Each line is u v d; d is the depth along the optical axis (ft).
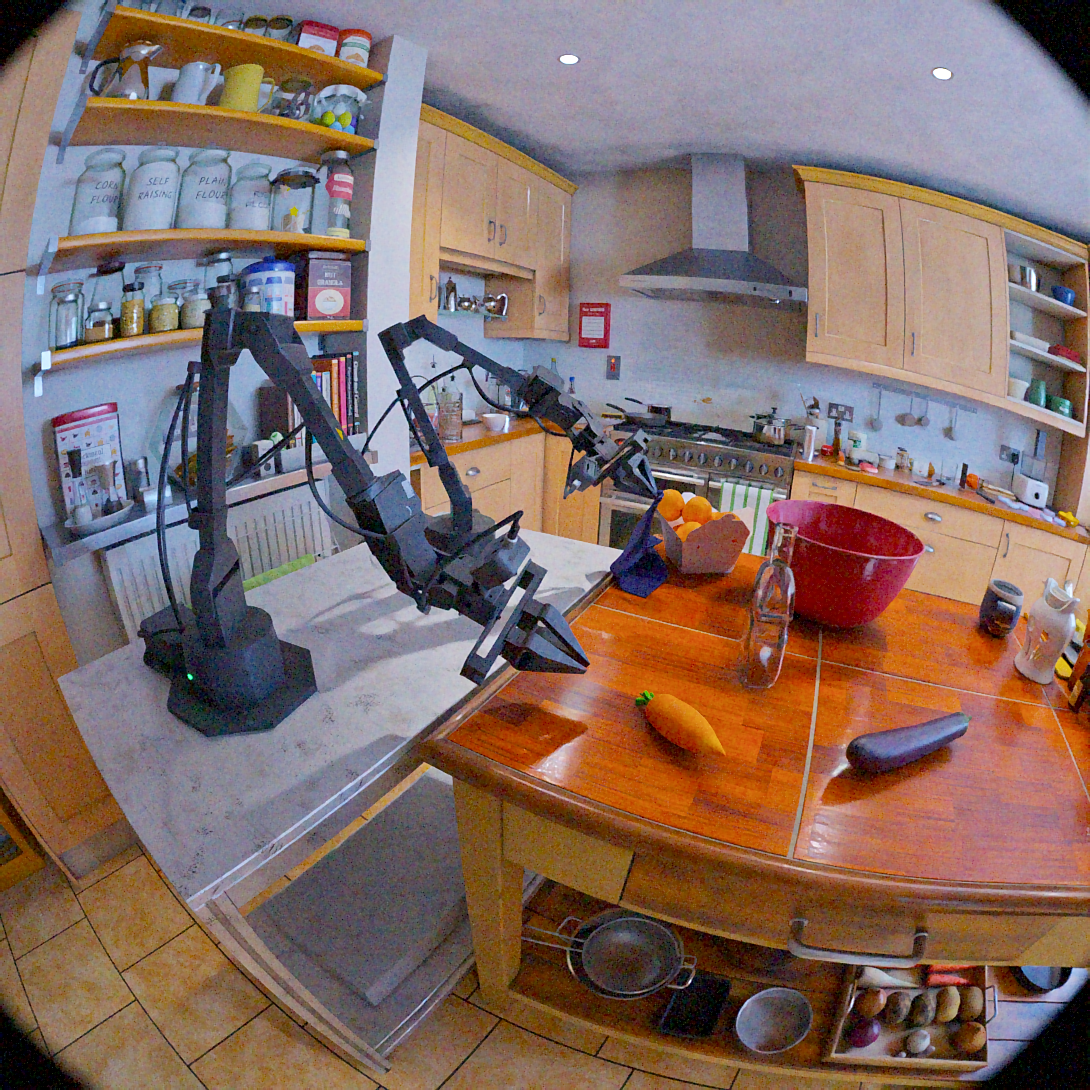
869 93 3.197
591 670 2.081
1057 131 1.773
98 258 2.366
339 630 2.384
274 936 2.600
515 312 8.786
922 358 5.897
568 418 2.942
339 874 3.018
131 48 1.476
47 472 2.666
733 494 7.130
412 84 3.909
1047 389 5.233
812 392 7.941
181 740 1.514
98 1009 1.483
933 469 6.588
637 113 5.568
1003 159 2.950
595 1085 1.927
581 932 2.608
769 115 4.737
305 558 4.478
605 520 8.562
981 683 1.742
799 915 1.177
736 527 2.812
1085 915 0.498
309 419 1.555
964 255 4.873
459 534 2.903
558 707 1.851
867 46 2.315
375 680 2.031
